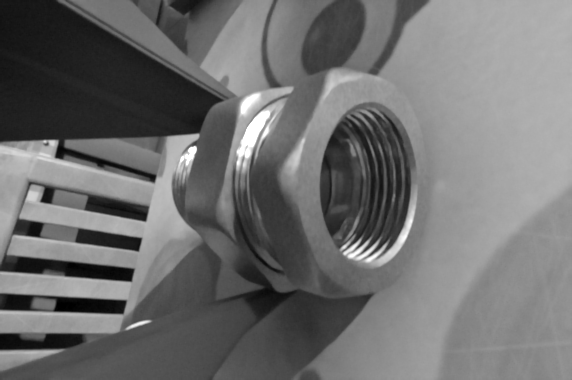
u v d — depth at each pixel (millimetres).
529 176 73
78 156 722
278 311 113
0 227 503
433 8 100
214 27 204
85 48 72
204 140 79
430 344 78
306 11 143
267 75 152
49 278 534
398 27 107
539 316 67
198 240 160
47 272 679
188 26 234
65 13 64
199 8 227
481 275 75
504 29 85
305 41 138
